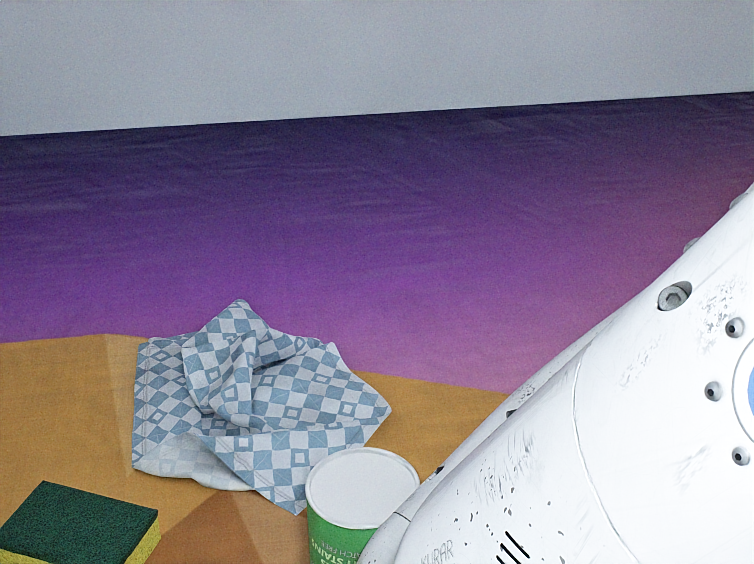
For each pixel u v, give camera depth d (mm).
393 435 961
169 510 888
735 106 1511
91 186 1340
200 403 967
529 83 1505
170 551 852
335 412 982
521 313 1111
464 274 1171
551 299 1131
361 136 1446
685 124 1466
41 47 1400
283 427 938
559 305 1122
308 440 915
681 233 1236
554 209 1283
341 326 1095
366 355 1056
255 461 907
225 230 1251
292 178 1352
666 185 1328
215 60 1436
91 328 1096
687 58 1513
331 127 1469
